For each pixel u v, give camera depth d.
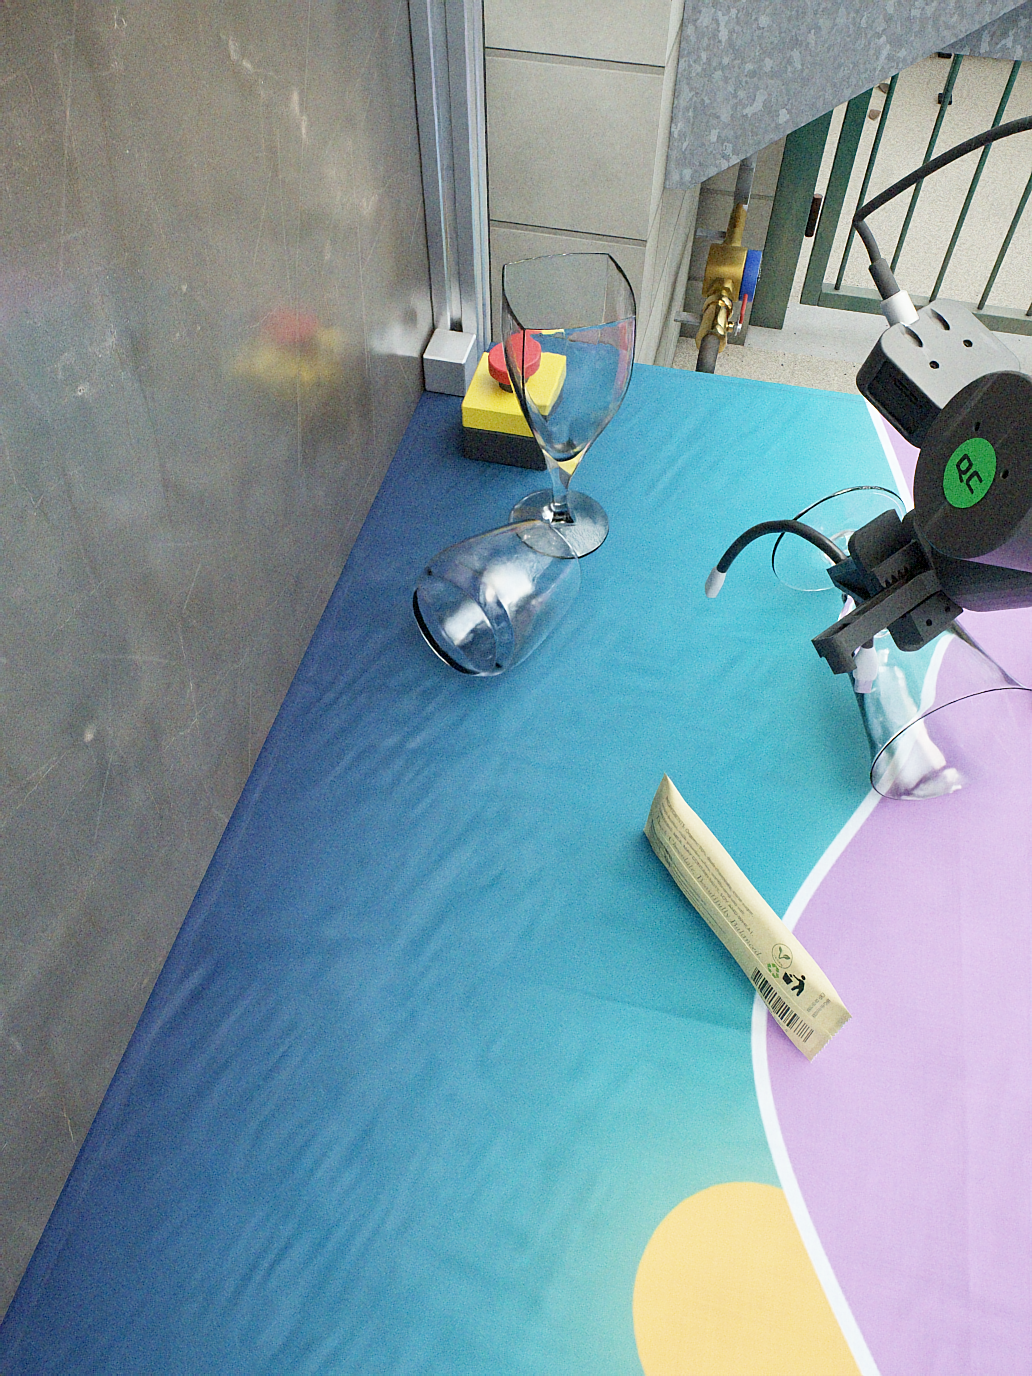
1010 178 2.827
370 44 0.628
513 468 0.822
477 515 0.791
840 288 2.343
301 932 0.591
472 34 0.695
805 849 0.623
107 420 0.428
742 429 0.851
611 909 0.600
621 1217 0.505
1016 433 0.327
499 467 0.823
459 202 0.778
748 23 1.181
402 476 0.816
